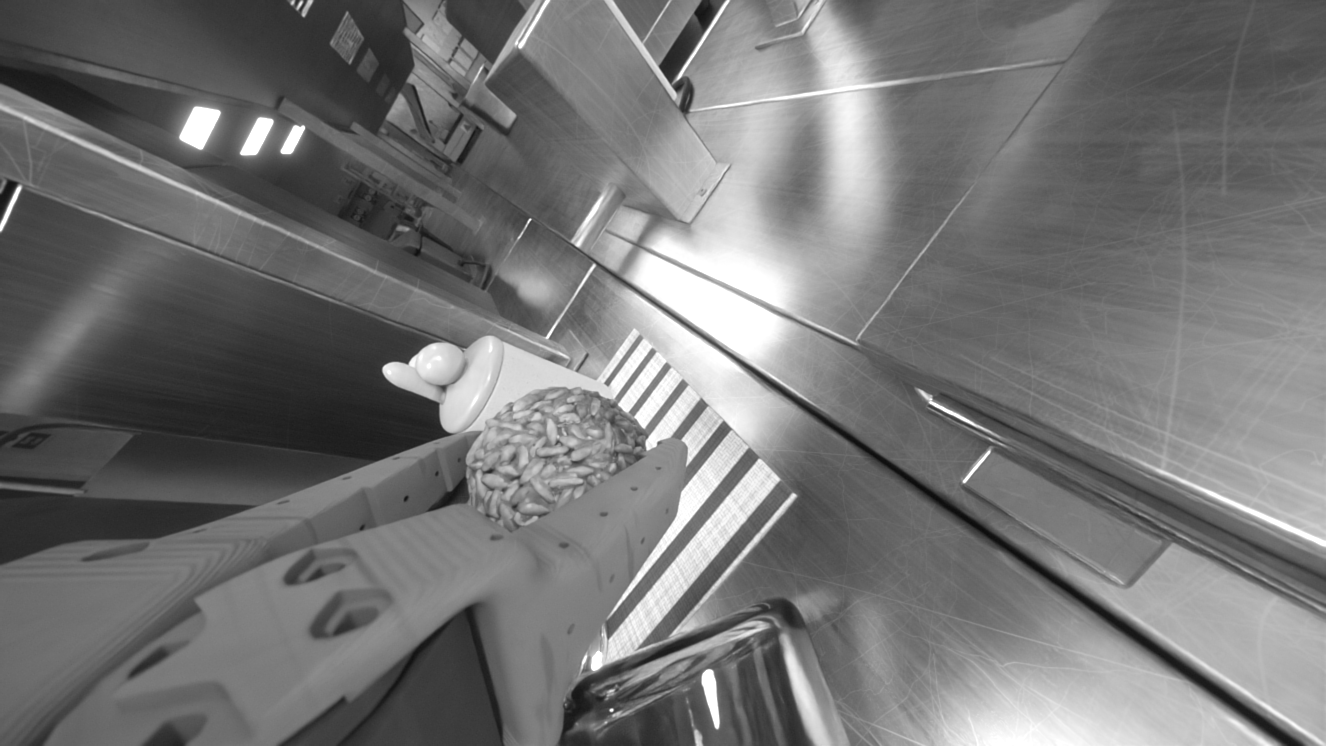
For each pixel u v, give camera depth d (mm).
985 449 120
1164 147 94
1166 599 88
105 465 355
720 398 202
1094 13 150
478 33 509
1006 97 161
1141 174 95
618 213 388
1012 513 102
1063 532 95
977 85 172
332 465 501
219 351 269
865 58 229
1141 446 78
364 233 485
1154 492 83
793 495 154
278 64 582
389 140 1885
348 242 420
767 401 181
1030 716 94
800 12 289
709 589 162
